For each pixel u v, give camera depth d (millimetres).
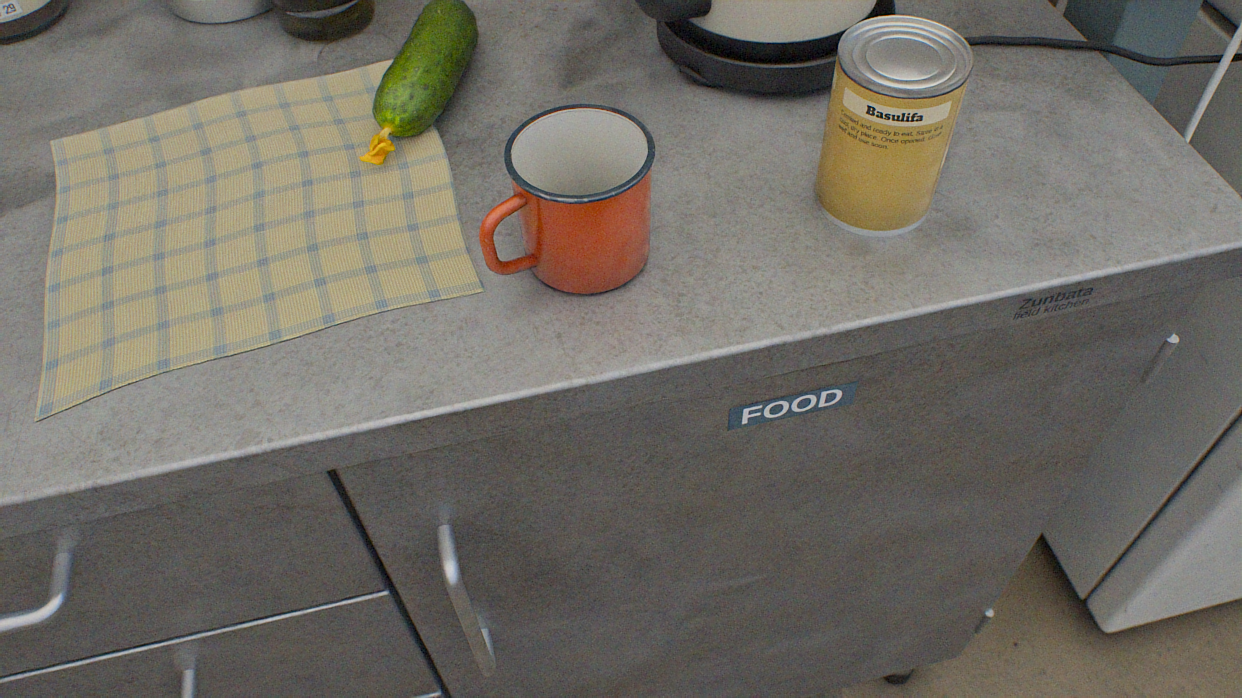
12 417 521
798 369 563
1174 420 1058
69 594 554
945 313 554
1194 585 1205
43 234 615
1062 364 672
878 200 565
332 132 672
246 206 623
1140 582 1179
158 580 612
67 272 590
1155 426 1093
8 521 498
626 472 645
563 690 933
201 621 665
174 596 631
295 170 646
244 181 641
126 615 636
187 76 724
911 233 589
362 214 616
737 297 559
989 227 590
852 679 1131
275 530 599
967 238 584
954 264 570
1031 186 612
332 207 621
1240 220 586
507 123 673
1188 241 576
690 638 906
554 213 511
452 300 566
